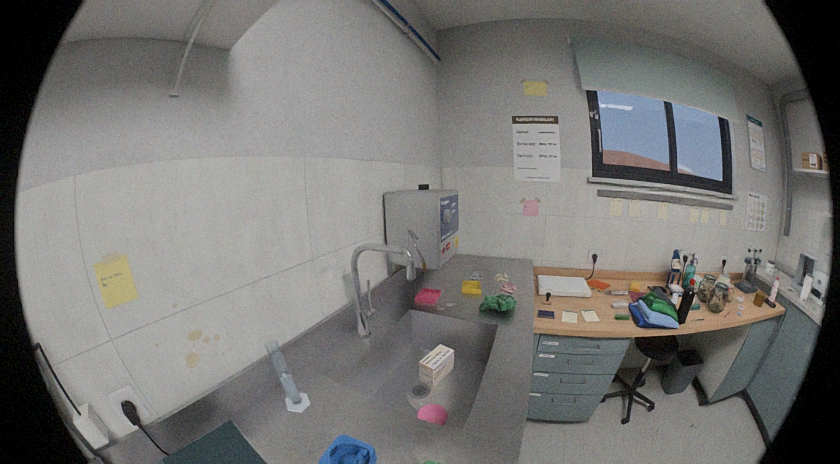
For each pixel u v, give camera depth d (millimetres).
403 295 1062
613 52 883
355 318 809
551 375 907
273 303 518
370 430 385
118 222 165
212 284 365
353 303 800
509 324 786
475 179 1514
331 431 367
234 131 390
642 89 864
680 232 950
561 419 910
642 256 1113
